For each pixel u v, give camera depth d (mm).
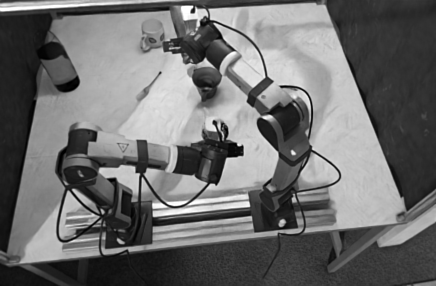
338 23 1511
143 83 1339
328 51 1448
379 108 1235
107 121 1246
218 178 736
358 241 1362
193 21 875
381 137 1210
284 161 754
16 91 1178
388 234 1725
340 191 1128
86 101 1289
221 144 763
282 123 682
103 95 1305
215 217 1073
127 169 1151
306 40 1478
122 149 655
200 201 1056
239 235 1047
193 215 1059
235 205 1052
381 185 1142
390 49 1137
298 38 1483
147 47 1408
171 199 1100
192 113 1273
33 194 1099
